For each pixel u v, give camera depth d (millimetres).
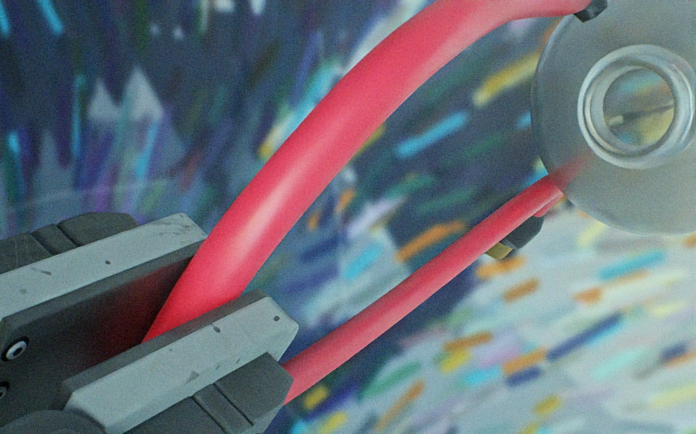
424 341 449
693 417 423
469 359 445
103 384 115
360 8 432
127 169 475
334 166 135
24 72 481
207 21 452
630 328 424
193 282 135
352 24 435
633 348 425
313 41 440
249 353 133
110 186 479
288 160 133
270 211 133
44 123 483
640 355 424
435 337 447
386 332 453
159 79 463
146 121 468
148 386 118
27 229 495
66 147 481
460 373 447
